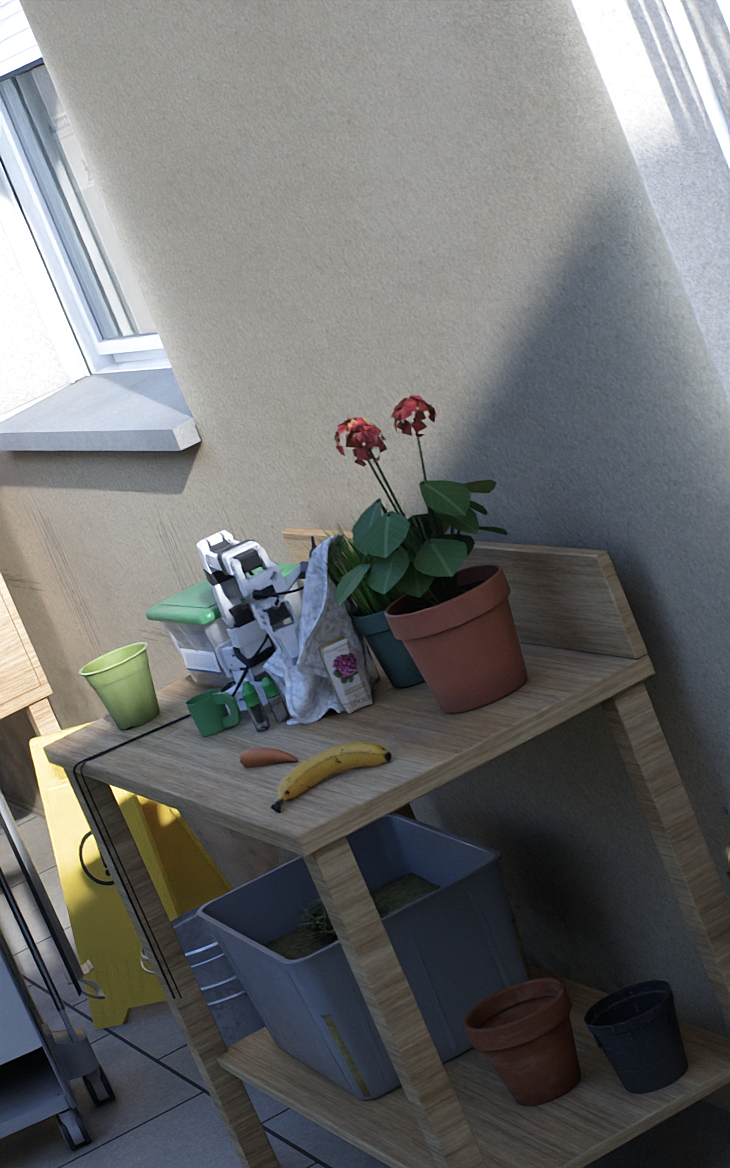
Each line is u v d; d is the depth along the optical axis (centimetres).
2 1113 550.0
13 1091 560.1
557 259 376.7
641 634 404.5
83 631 680.3
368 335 445.4
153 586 611.1
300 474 500.0
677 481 374.0
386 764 393.8
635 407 375.5
